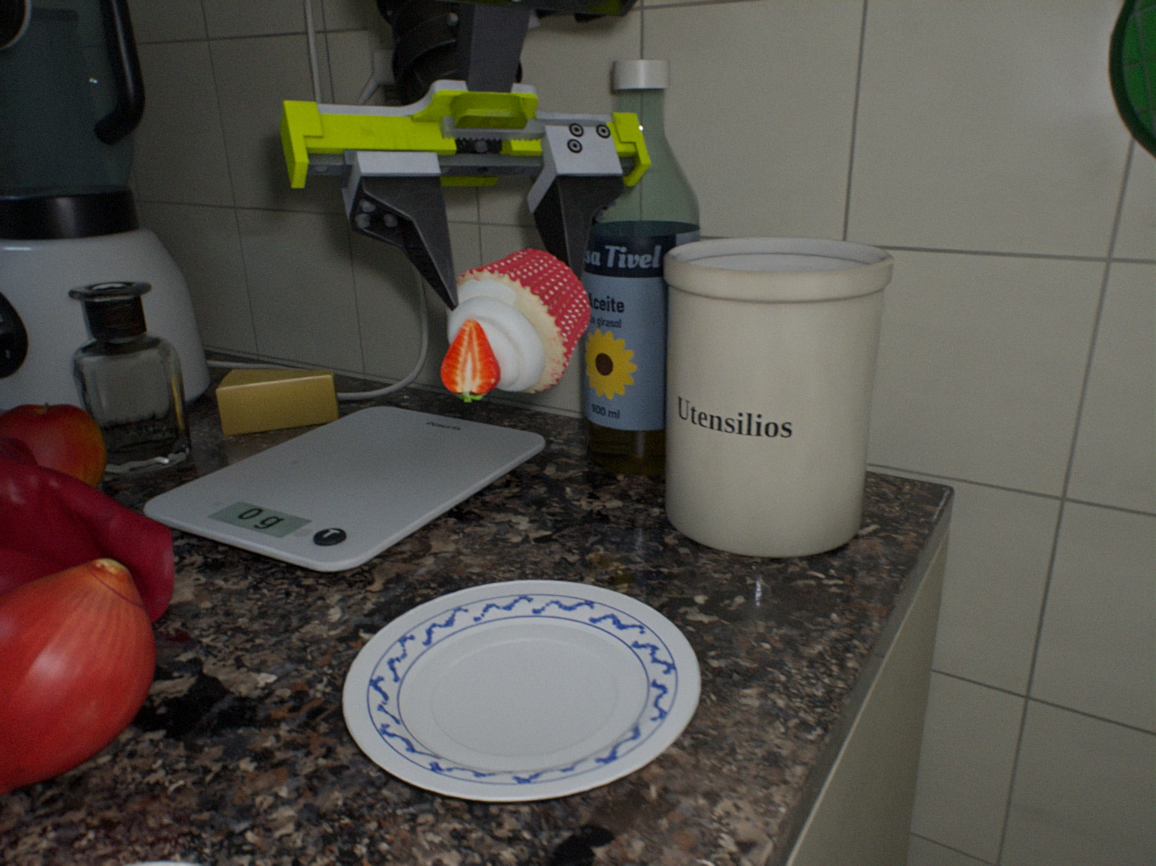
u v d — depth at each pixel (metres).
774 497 0.486
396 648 0.403
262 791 0.341
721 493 0.496
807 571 0.488
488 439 0.638
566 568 0.496
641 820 0.323
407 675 0.392
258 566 0.506
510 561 0.505
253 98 0.825
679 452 0.514
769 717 0.374
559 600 0.438
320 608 0.462
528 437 0.640
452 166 0.443
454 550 0.519
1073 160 0.509
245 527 0.512
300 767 0.352
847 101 0.560
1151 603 0.560
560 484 0.605
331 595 0.474
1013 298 0.546
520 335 0.405
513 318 0.404
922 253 0.565
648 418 0.591
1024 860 0.660
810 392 0.466
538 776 0.325
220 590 0.482
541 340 0.414
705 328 0.472
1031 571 0.592
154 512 0.534
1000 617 0.612
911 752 0.619
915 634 0.539
